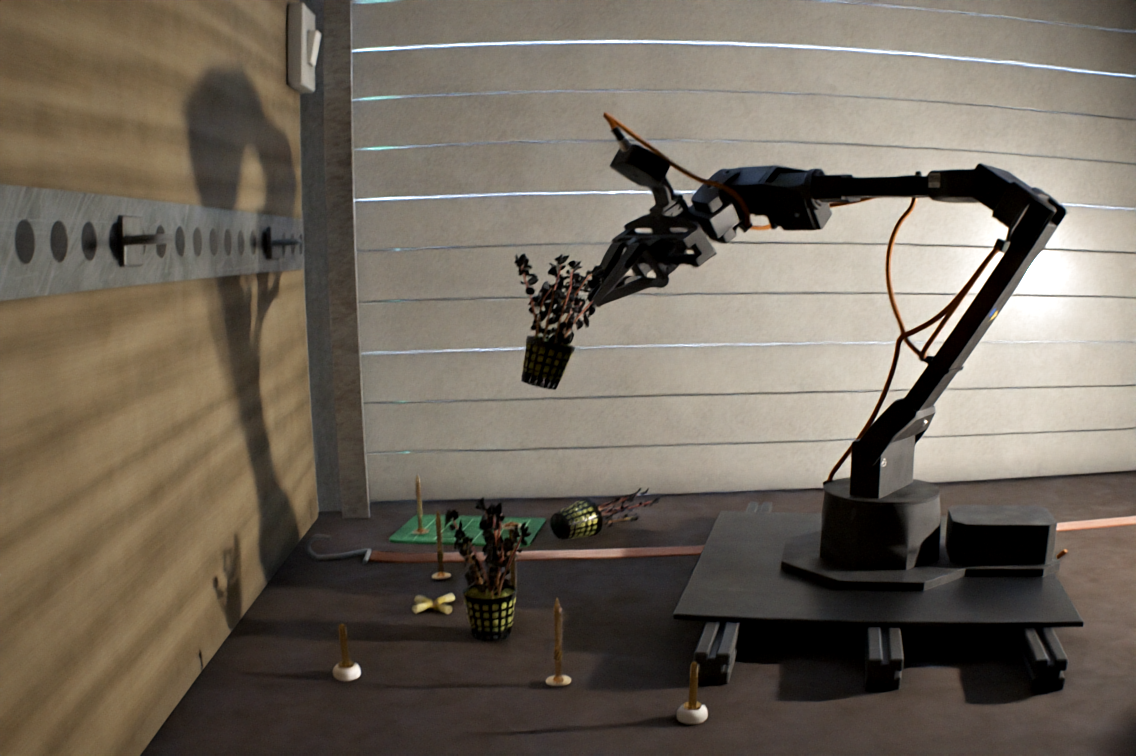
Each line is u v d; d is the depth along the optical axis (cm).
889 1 133.9
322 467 144.8
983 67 136.1
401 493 149.4
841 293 157.8
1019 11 133.6
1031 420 146.9
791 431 147.5
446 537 129.9
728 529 117.7
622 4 134.8
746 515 123.6
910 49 135.2
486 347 144.9
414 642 94.7
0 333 52.8
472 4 135.0
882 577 94.5
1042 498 136.5
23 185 55.1
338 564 119.9
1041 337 143.9
